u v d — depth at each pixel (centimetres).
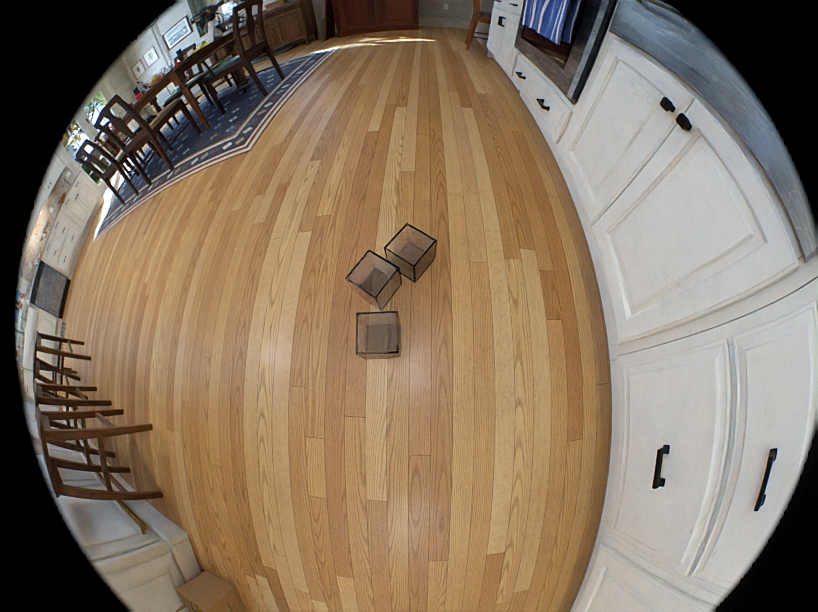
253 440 59.8
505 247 75.0
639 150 33.6
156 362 64.3
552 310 70.0
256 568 46.7
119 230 87.7
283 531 52.6
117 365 62.5
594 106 43.1
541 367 65.9
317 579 48.1
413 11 135.0
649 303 41.8
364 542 53.2
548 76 55.0
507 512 55.7
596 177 53.8
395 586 48.7
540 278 72.5
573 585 45.3
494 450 60.5
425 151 86.3
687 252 28.2
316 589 46.6
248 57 75.5
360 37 158.1
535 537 52.9
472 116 94.9
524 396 64.0
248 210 80.1
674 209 29.2
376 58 124.2
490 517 55.5
